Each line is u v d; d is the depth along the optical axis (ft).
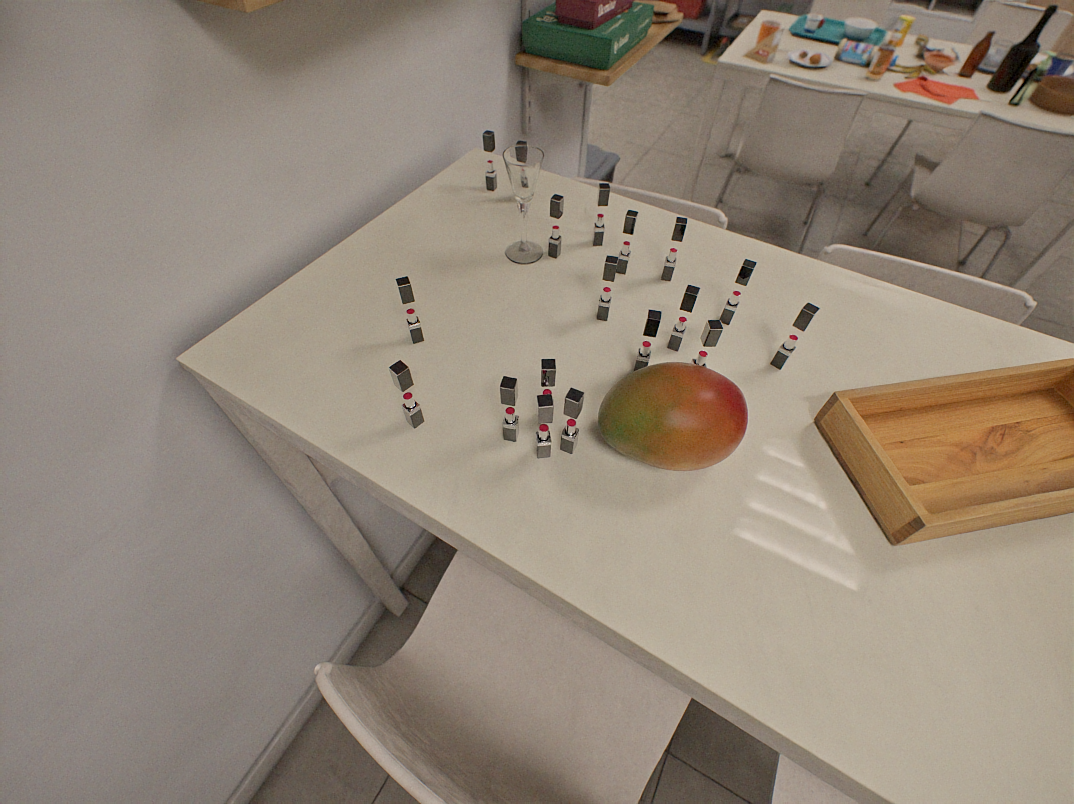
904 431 1.773
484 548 1.528
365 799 4.015
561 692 2.495
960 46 7.643
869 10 8.703
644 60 13.484
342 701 1.586
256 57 1.848
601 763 2.307
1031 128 5.624
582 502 1.626
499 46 3.077
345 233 2.571
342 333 2.069
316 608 3.807
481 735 2.347
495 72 3.144
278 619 3.416
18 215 1.443
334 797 4.020
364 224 2.664
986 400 1.865
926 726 1.268
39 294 1.558
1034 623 1.423
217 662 3.025
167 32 1.582
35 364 1.621
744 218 9.046
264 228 2.153
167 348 1.985
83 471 1.887
